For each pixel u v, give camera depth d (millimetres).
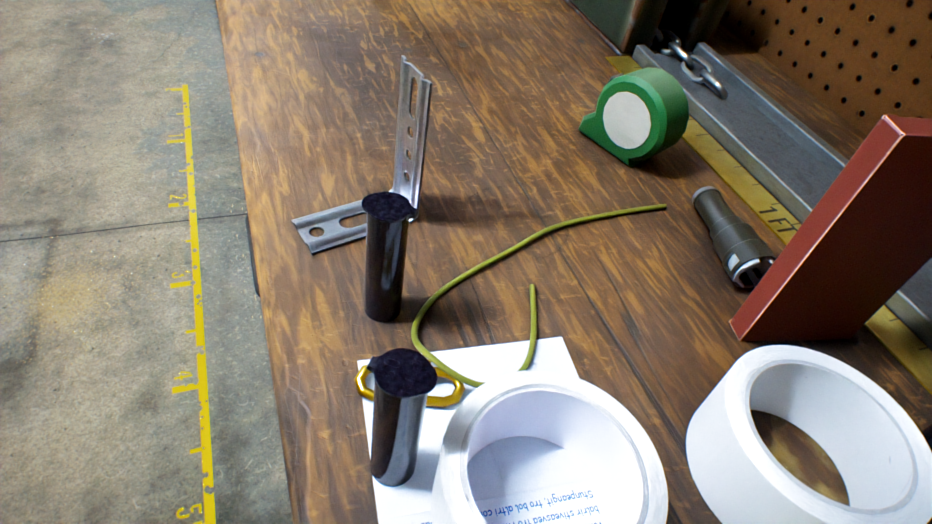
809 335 391
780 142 568
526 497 294
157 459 1168
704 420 311
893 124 278
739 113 597
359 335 348
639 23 634
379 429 252
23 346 1296
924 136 275
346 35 603
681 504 304
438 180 461
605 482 296
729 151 547
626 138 495
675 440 329
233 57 543
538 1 735
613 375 354
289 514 1131
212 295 1461
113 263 1487
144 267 1492
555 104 567
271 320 347
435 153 485
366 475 291
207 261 1534
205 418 1238
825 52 639
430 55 599
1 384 1230
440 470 250
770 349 320
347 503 281
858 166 297
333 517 275
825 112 634
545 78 600
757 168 520
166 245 1552
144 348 1333
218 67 2181
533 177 481
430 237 415
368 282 337
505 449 310
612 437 281
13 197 1594
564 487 300
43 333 1325
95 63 2085
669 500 304
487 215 440
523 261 411
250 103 496
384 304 345
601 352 365
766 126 586
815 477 326
